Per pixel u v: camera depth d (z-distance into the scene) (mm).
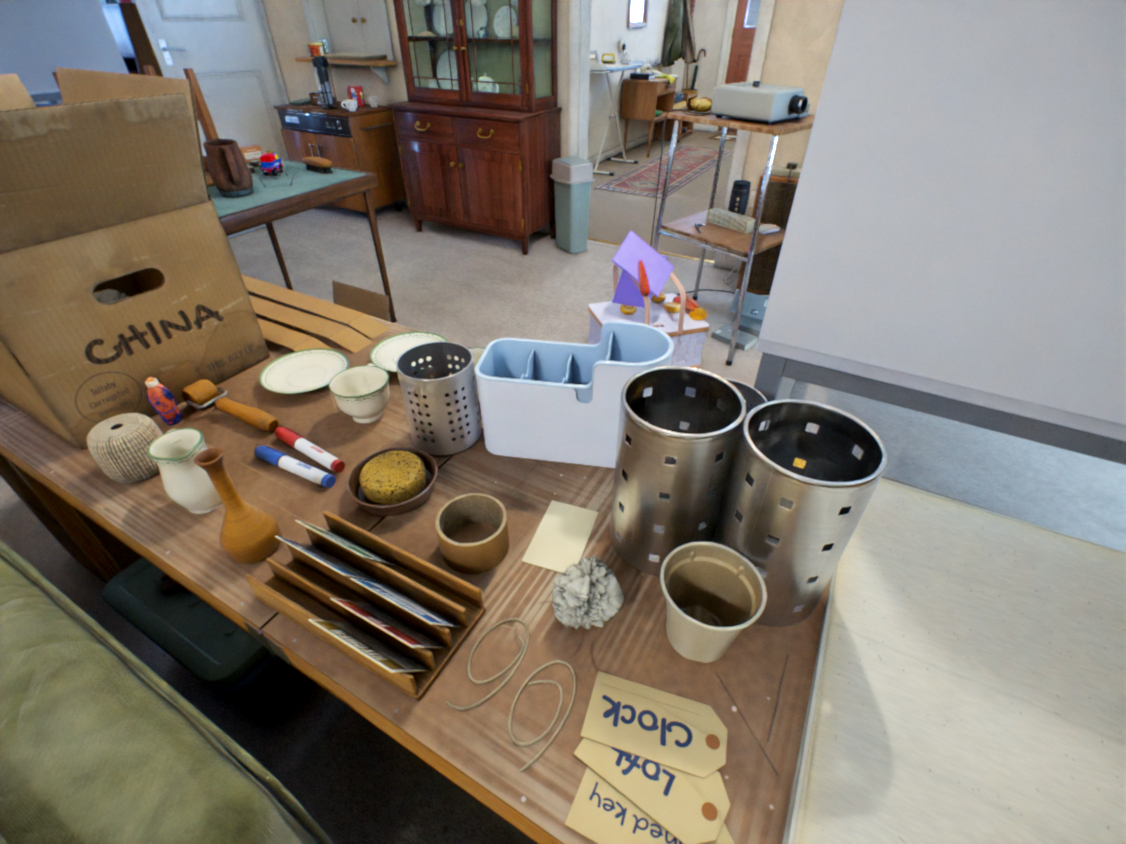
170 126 691
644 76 5305
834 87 681
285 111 3724
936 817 394
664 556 567
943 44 612
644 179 4934
